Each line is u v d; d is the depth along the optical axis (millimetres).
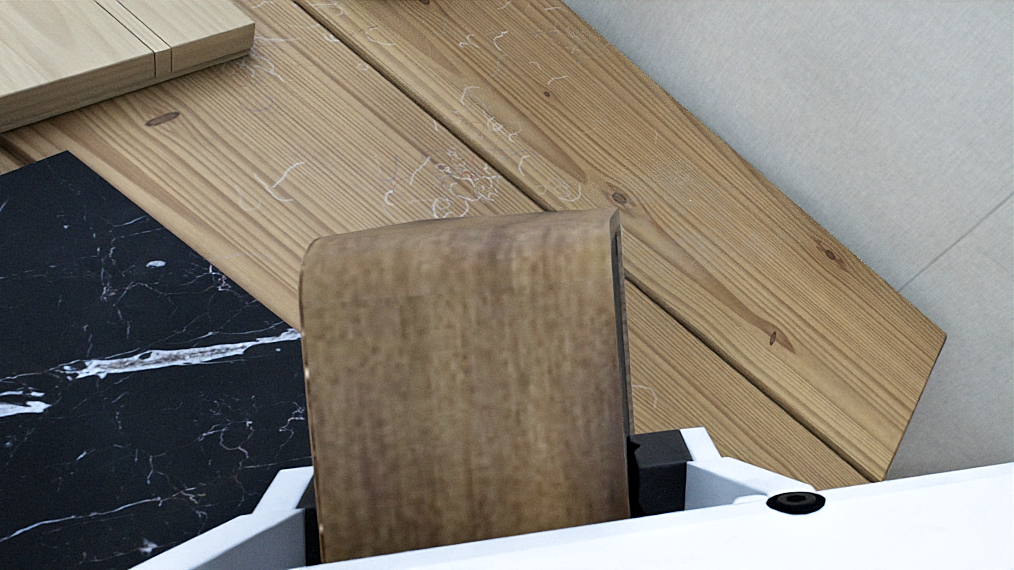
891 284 614
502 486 105
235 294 335
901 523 103
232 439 306
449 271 103
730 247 515
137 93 360
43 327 293
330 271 99
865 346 533
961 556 96
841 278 558
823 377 496
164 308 318
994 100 500
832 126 556
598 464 109
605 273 108
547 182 461
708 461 135
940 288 598
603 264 108
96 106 347
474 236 107
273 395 322
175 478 290
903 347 554
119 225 325
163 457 291
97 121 344
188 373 310
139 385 299
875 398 511
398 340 101
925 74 508
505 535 105
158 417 297
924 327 579
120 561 269
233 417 310
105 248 318
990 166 526
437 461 103
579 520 108
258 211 361
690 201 518
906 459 720
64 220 315
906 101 524
